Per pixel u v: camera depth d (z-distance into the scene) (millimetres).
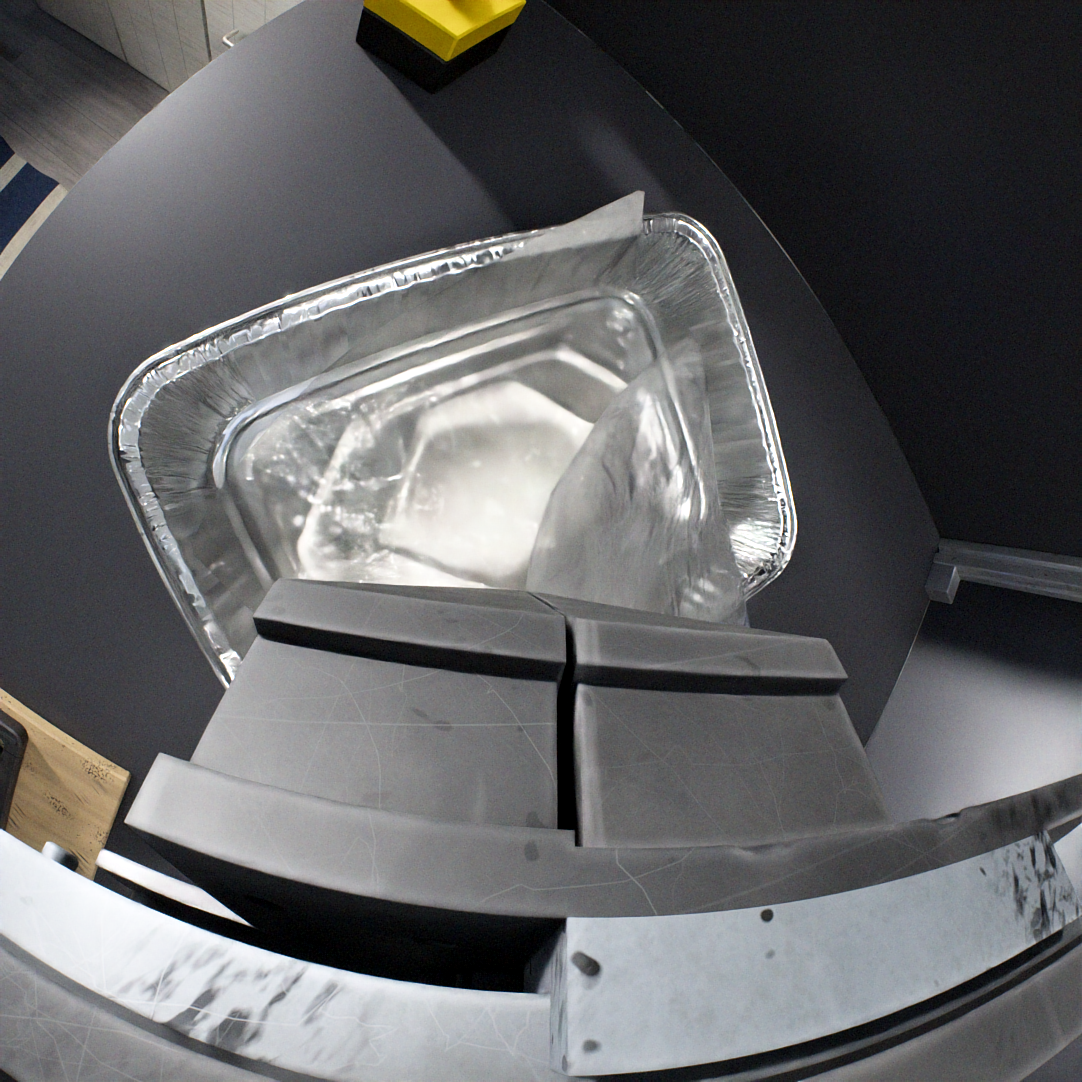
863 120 215
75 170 651
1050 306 223
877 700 523
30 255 145
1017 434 338
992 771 382
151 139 162
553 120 261
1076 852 256
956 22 118
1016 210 190
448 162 238
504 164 252
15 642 167
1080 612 374
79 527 182
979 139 171
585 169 275
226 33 483
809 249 344
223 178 187
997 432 356
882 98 192
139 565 199
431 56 195
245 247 201
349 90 205
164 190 174
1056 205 165
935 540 549
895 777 475
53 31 467
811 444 397
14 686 166
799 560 405
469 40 189
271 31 174
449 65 202
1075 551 377
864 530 453
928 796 428
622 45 255
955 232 239
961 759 420
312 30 184
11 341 149
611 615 52
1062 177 147
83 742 187
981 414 356
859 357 413
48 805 168
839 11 156
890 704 534
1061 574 389
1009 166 170
